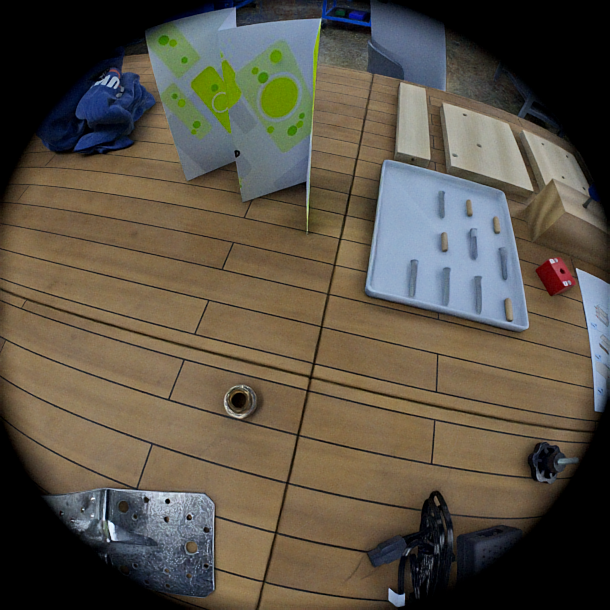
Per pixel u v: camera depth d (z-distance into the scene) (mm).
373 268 335
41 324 284
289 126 310
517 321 315
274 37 219
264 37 216
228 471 238
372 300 320
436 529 202
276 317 304
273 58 236
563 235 347
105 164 401
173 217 358
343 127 465
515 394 279
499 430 263
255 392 269
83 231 343
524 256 364
